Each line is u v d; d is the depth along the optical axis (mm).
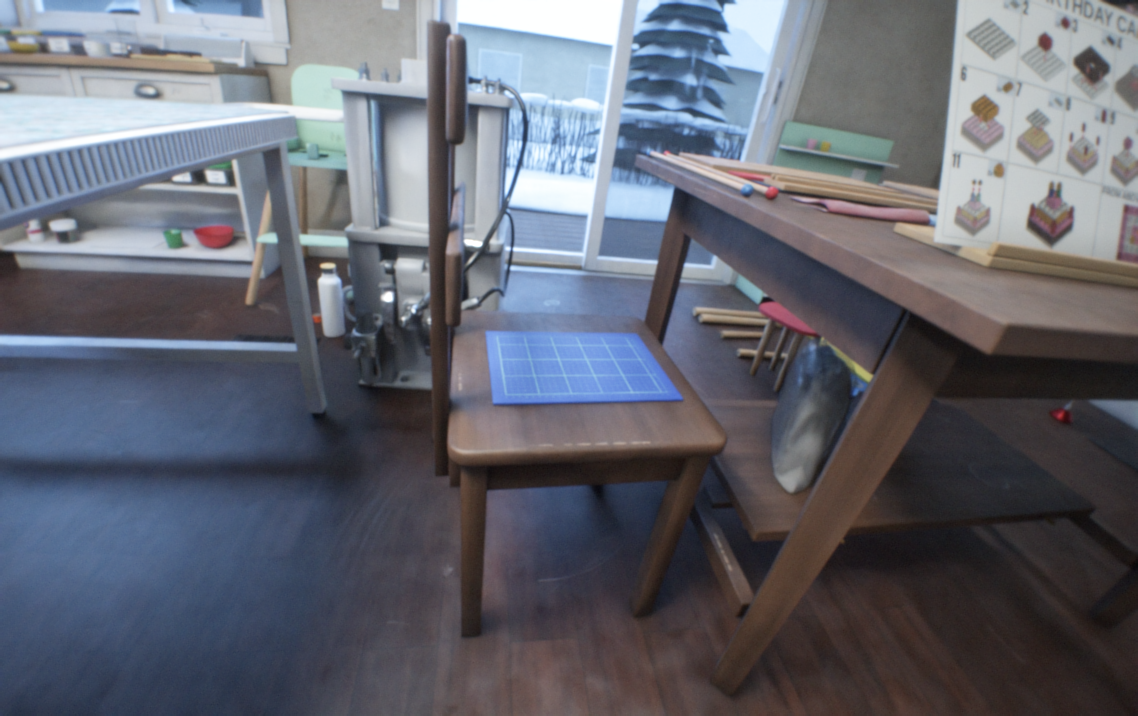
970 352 432
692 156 975
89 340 1041
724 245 806
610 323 923
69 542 814
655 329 1128
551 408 644
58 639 669
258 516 933
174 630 715
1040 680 801
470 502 611
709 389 1616
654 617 852
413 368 1454
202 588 784
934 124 2379
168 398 1216
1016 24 426
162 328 1527
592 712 699
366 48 1902
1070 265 439
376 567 871
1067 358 300
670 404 690
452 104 366
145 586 769
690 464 653
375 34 1880
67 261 1832
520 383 684
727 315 2220
